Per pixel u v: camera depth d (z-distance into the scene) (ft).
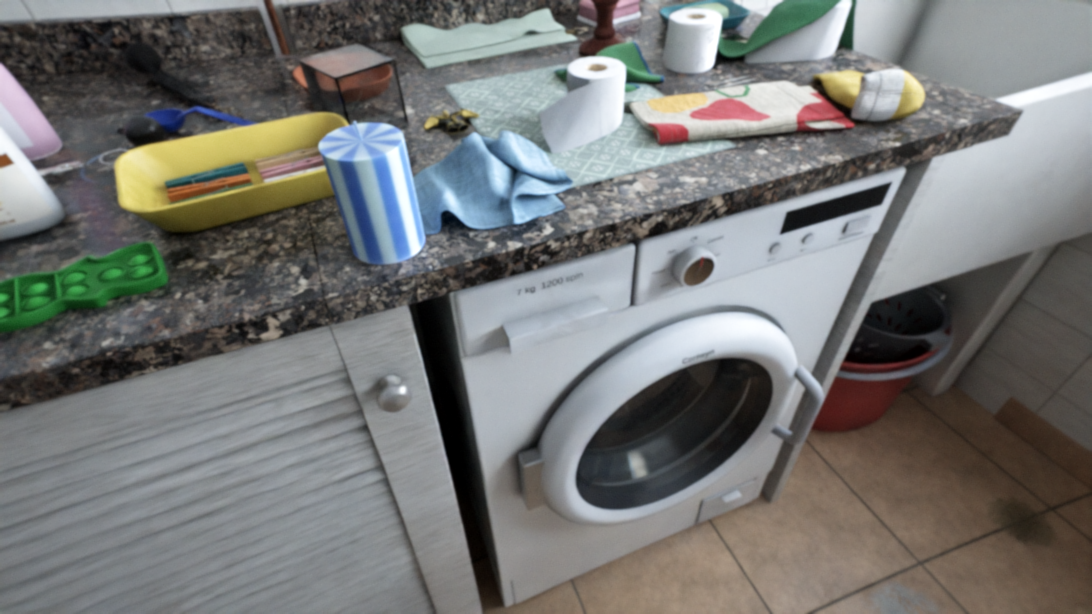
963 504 4.220
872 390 4.265
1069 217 3.499
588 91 2.106
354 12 2.976
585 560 3.712
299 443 1.952
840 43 2.802
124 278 1.600
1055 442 4.412
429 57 2.893
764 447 3.669
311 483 2.108
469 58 2.871
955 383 4.989
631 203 1.852
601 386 2.408
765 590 3.793
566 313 2.108
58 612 2.016
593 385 2.420
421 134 2.270
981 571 3.894
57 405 1.533
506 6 3.231
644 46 2.927
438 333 2.878
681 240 2.165
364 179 1.465
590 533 3.484
